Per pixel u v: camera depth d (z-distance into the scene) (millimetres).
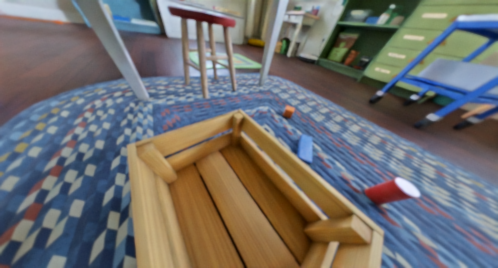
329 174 323
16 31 889
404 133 574
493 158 521
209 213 208
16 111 334
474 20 495
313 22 1898
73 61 638
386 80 1129
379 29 1341
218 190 239
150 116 394
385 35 1378
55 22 1326
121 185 233
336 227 146
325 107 662
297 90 809
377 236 124
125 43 1101
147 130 344
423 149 484
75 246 168
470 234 260
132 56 847
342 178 319
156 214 132
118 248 172
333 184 302
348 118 598
